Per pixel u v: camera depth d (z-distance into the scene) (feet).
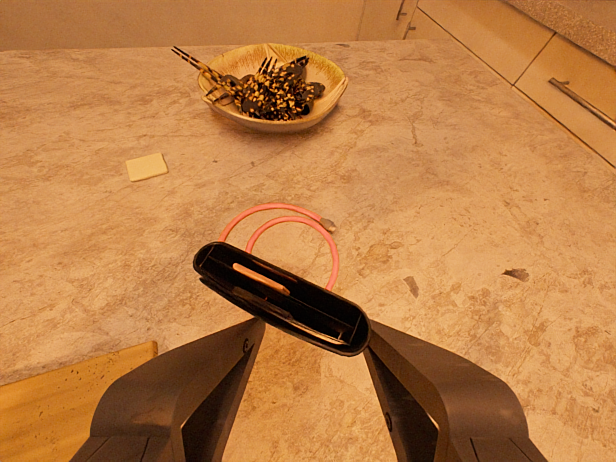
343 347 0.367
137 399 0.196
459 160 1.454
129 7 3.655
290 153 1.335
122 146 1.233
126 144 1.243
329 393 0.787
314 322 0.560
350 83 1.771
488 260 1.112
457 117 1.689
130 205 1.064
